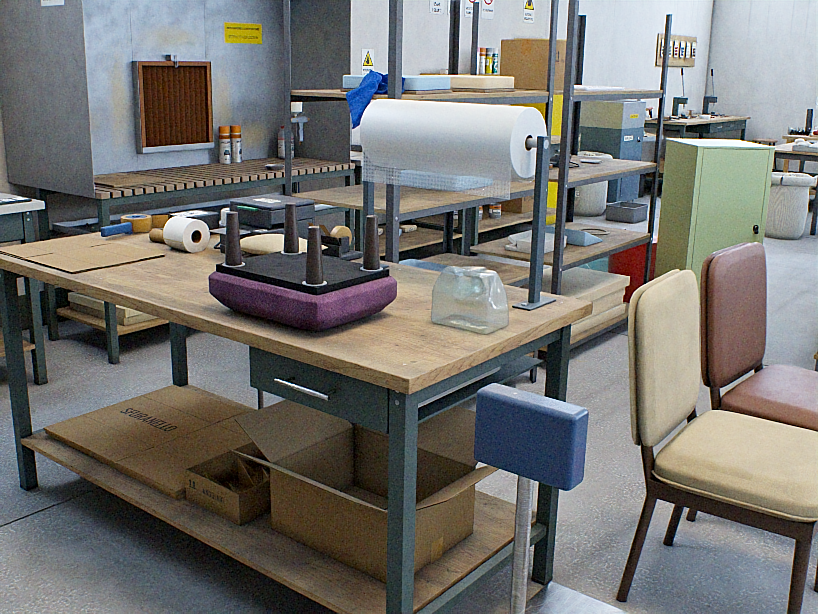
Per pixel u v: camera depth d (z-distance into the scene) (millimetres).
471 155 2281
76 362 4361
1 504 2957
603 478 3249
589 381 4248
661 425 2372
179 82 5047
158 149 4980
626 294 5480
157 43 4904
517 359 2408
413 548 1976
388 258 3204
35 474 3070
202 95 5180
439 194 3561
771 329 5155
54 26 4077
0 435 3499
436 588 2199
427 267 3811
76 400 3878
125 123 4840
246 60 5424
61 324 4973
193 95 5121
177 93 5033
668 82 11080
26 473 3041
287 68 3332
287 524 2411
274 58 5599
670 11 10758
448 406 2070
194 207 5265
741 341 2868
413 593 2176
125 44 4748
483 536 2447
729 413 2578
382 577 2215
